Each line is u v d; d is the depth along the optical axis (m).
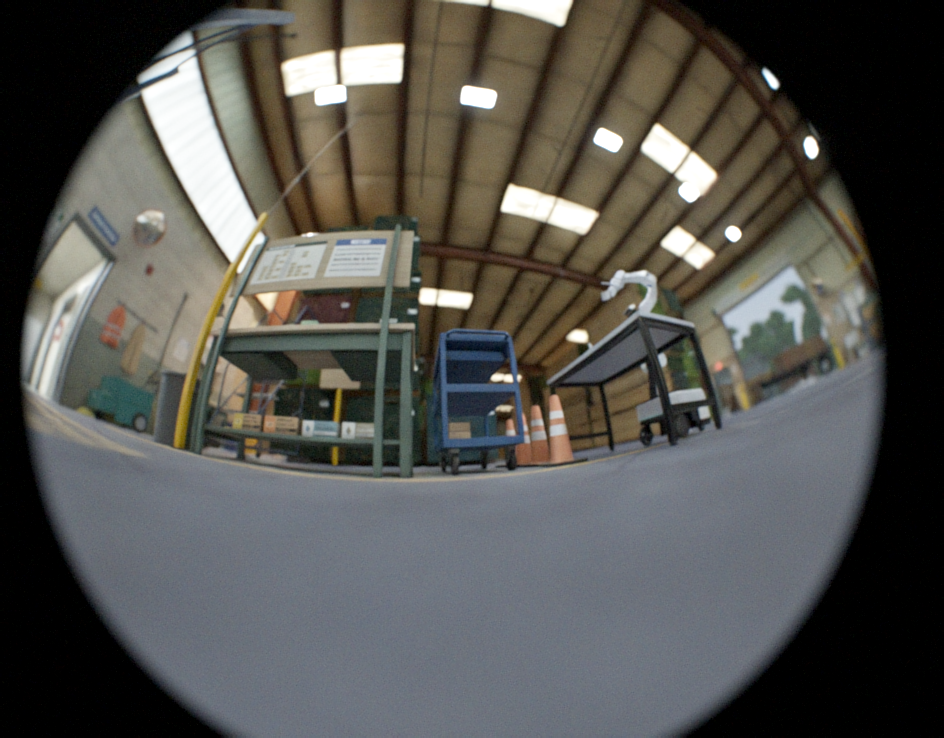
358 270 1.593
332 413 3.382
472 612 0.086
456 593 0.107
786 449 0.128
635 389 7.268
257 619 0.050
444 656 0.053
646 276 1.596
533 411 1.817
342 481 0.838
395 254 1.641
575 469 0.898
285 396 3.307
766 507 0.067
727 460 0.245
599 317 9.223
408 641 0.062
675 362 5.998
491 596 0.101
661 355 1.752
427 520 0.299
